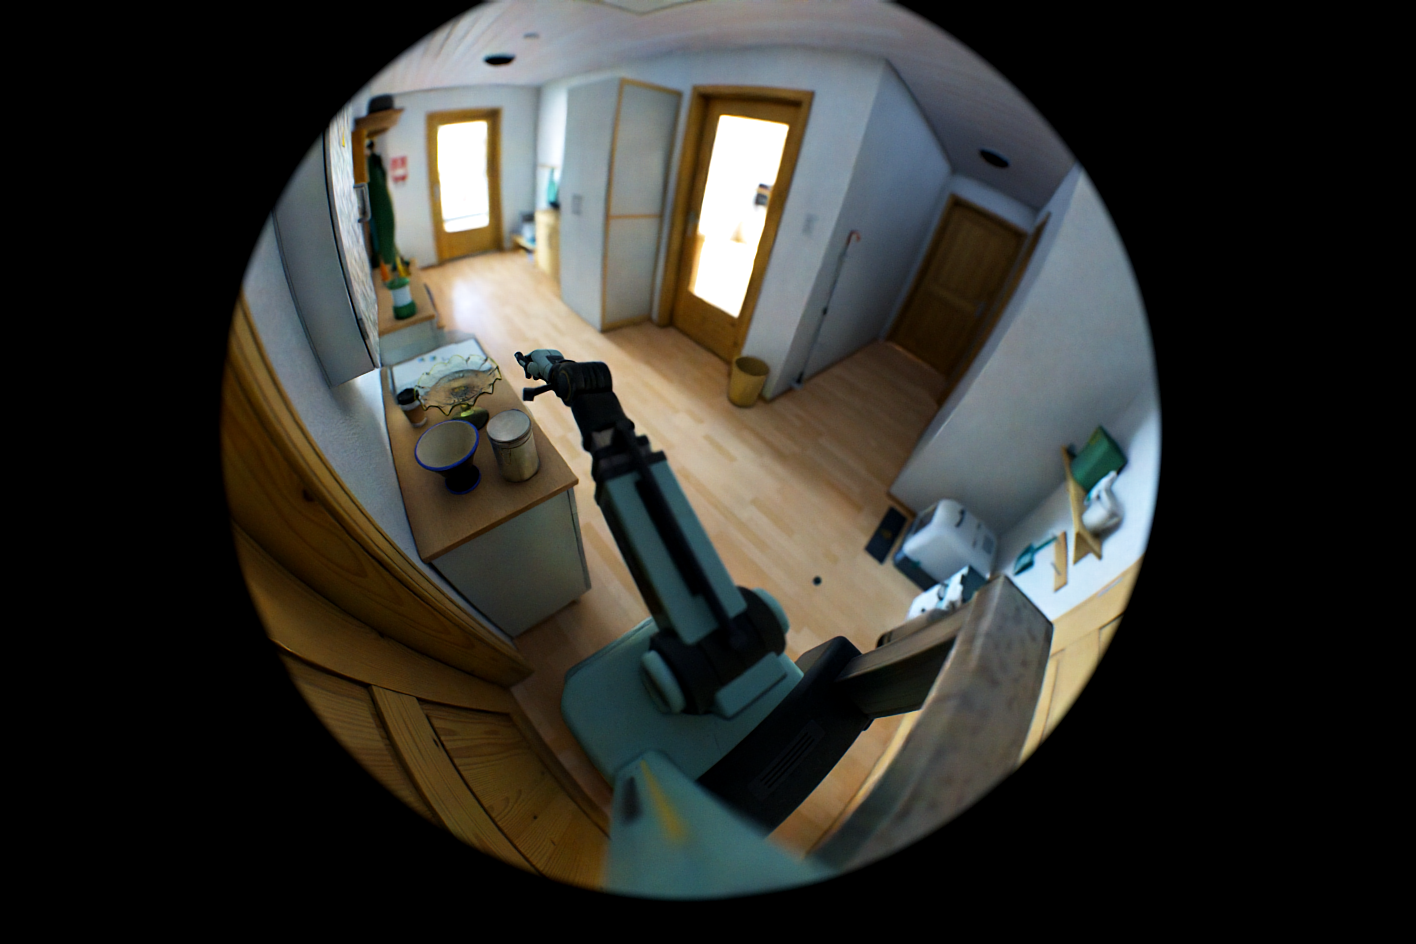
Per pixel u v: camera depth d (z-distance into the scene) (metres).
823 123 1.419
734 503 1.862
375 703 0.262
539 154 3.610
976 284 3.049
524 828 0.315
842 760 0.953
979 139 1.434
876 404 2.908
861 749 0.985
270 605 0.163
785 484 2.026
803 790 0.322
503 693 0.881
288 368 0.247
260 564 0.175
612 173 2.050
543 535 0.855
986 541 1.391
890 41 0.799
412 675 0.413
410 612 0.439
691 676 0.307
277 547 0.211
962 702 0.170
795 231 1.870
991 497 1.544
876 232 2.136
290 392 0.243
